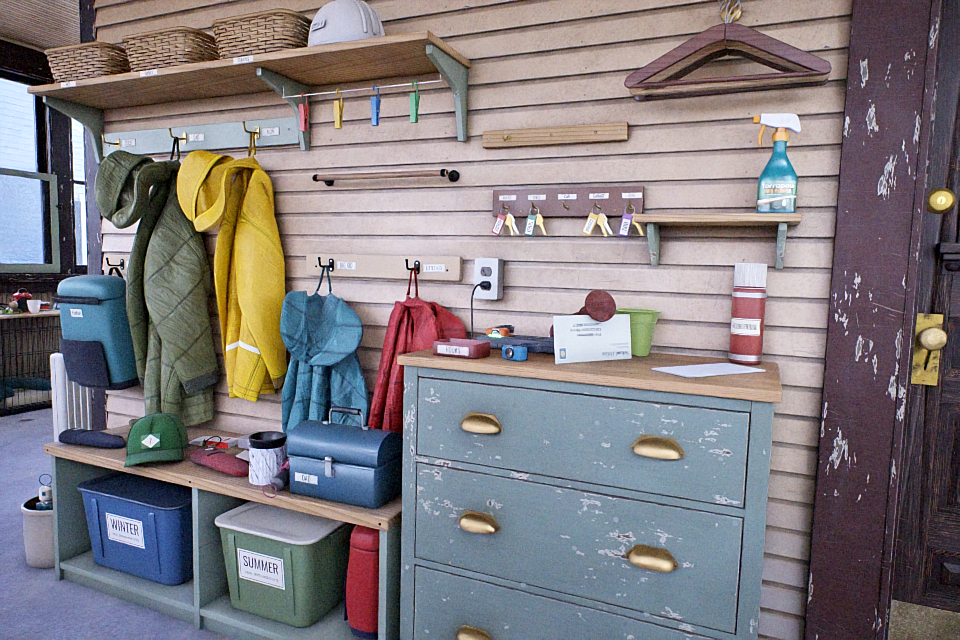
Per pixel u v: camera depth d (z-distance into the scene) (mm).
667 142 1562
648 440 1218
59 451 1982
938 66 1327
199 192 1993
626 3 1576
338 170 1969
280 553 1696
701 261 1548
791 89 1448
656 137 1573
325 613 1784
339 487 1582
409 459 1456
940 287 1475
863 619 1435
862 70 1358
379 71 1800
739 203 1504
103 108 2341
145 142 2262
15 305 4250
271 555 1711
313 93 1979
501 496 1366
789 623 1531
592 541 1290
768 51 1316
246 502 1944
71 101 2248
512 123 1722
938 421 1498
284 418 1982
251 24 1756
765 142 1472
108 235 2419
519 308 1750
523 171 1720
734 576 1182
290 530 1736
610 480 1265
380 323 1938
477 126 1764
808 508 1497
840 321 1410
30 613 1868
